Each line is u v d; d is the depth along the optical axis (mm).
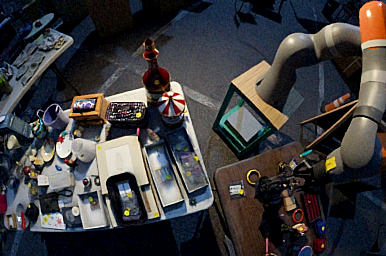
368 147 221
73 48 2130
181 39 2200
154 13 2451
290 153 838
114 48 2102
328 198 1403
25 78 954
